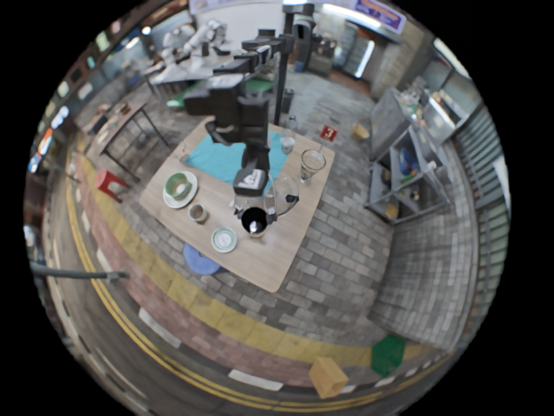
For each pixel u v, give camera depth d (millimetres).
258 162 261
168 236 1214
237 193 240
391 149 1079
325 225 1320
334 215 1356
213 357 854
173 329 915
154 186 567
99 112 1051
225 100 139
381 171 1402
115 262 1049
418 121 813
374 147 1458
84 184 1349
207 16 617
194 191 546
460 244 352
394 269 1045
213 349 890
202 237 510
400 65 1047
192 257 758
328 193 1428
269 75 1821
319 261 1214
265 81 1796
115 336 661
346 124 1851
